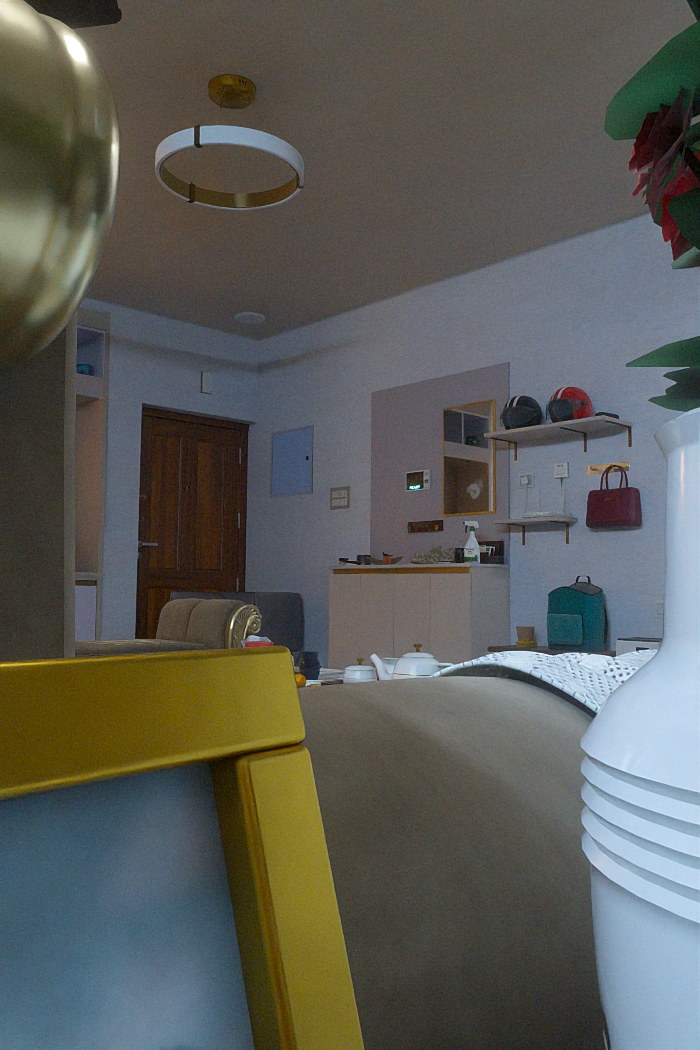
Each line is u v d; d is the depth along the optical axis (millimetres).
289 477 6970
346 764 342
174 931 137
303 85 3675
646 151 208
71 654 277
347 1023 147
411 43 3388
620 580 4840
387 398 6209
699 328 4600
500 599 5301
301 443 6887
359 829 318
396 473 6101
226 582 7203
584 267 5127
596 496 4863
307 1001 142
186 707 142
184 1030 133
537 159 4277
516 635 5317
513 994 324
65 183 206
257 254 5520
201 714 144
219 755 145
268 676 158
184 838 143
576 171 4395
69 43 217
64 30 220
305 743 346
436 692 429
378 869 310
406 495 6020
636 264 4886
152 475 6805
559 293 5241
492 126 3980
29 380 266
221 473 7234
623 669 543
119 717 132
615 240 4990
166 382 6756
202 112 3891
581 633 4675
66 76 208
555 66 3526
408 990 295
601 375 5002
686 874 184
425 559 5528
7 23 199
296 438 6936
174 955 135
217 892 145
